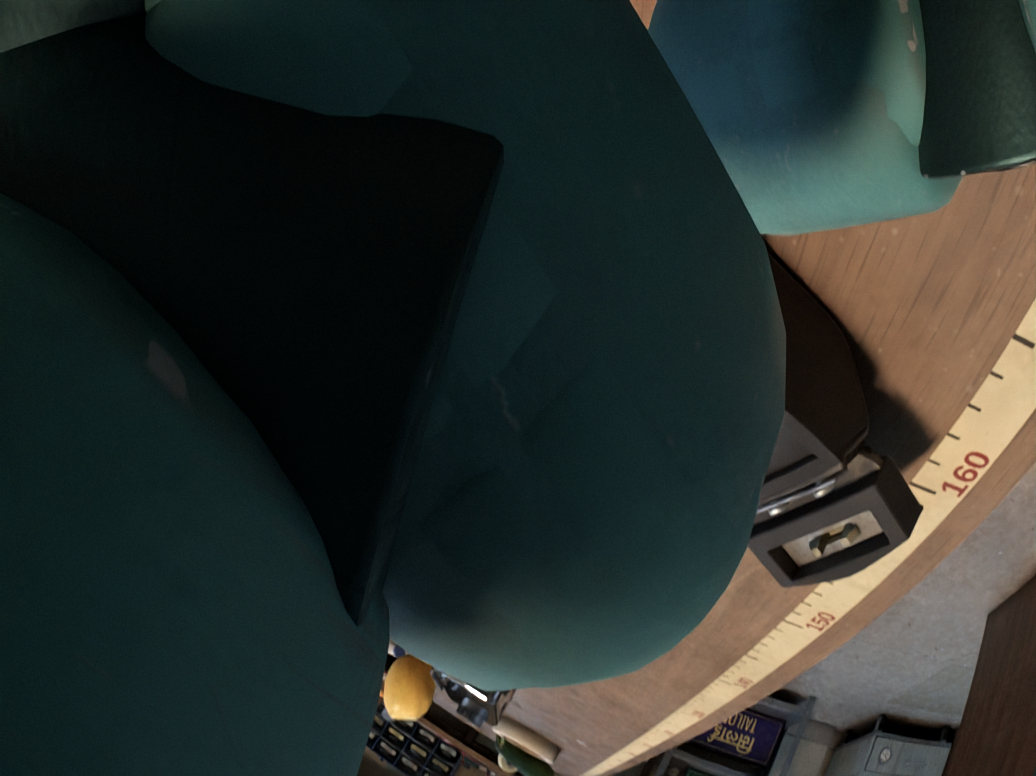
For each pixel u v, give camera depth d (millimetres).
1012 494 1154
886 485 111
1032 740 760
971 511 126
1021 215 86
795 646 211
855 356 122
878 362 120
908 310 110
